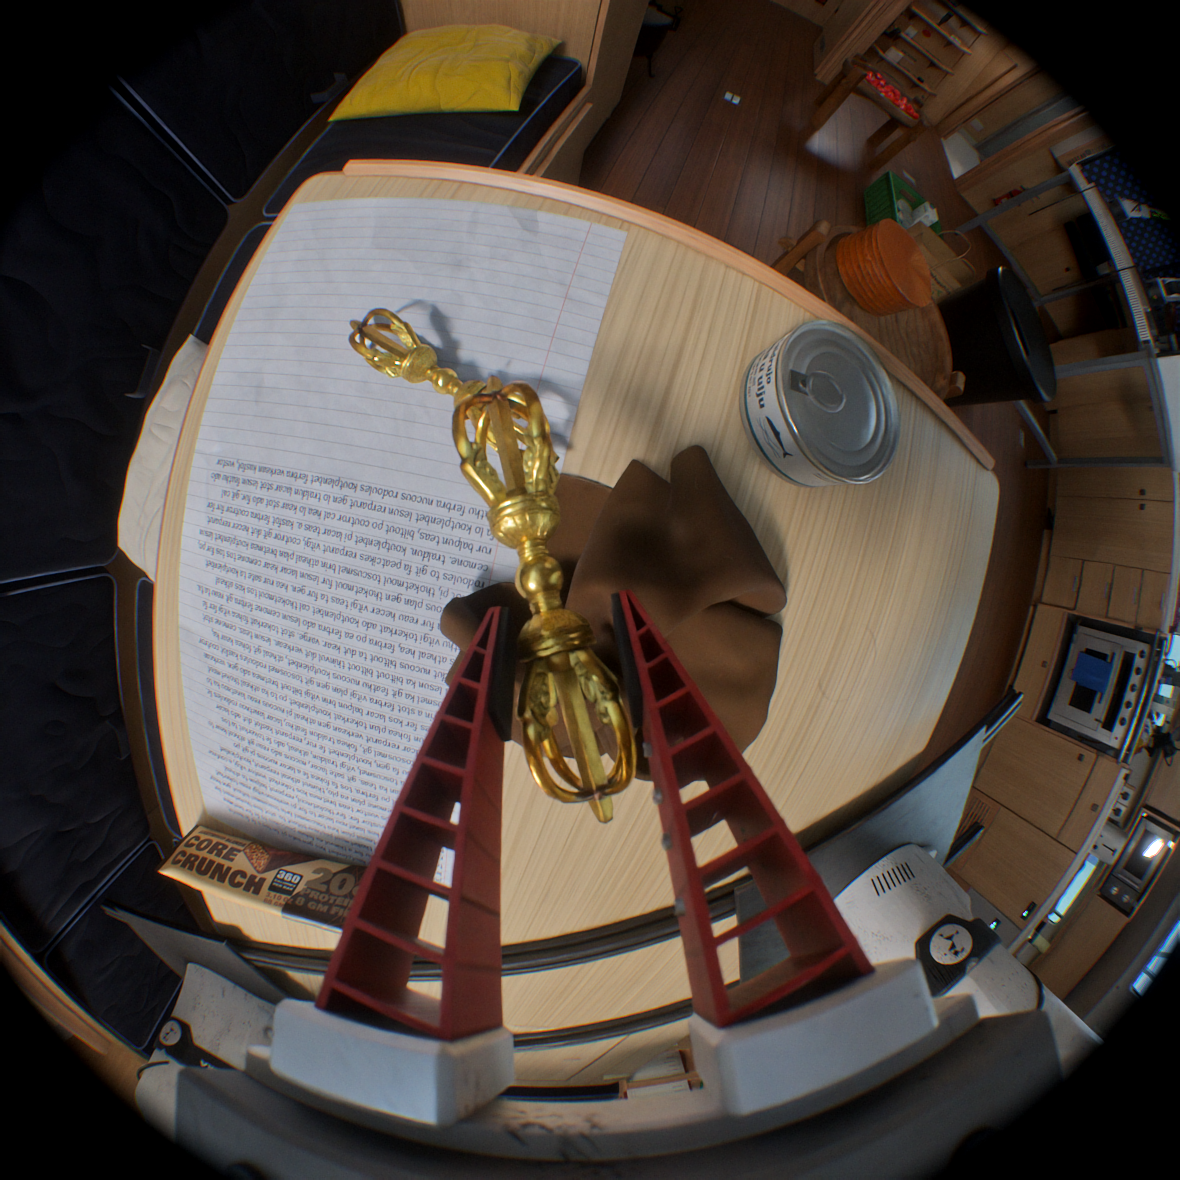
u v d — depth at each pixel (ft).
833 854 0.715
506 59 0.828
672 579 0.491
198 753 0.564
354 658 0.588
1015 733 3.795
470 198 0.488
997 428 3.561
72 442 0.686
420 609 0.592
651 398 0.591
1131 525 2.079
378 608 0.583
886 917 0.611
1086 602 2.940
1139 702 1.527
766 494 0.640
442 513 0.575
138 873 1.100
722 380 0.600
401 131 1.091
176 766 0.560
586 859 0.710
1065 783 2.498
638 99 2.312
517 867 0.693
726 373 0.599
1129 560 2.123
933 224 2.449
